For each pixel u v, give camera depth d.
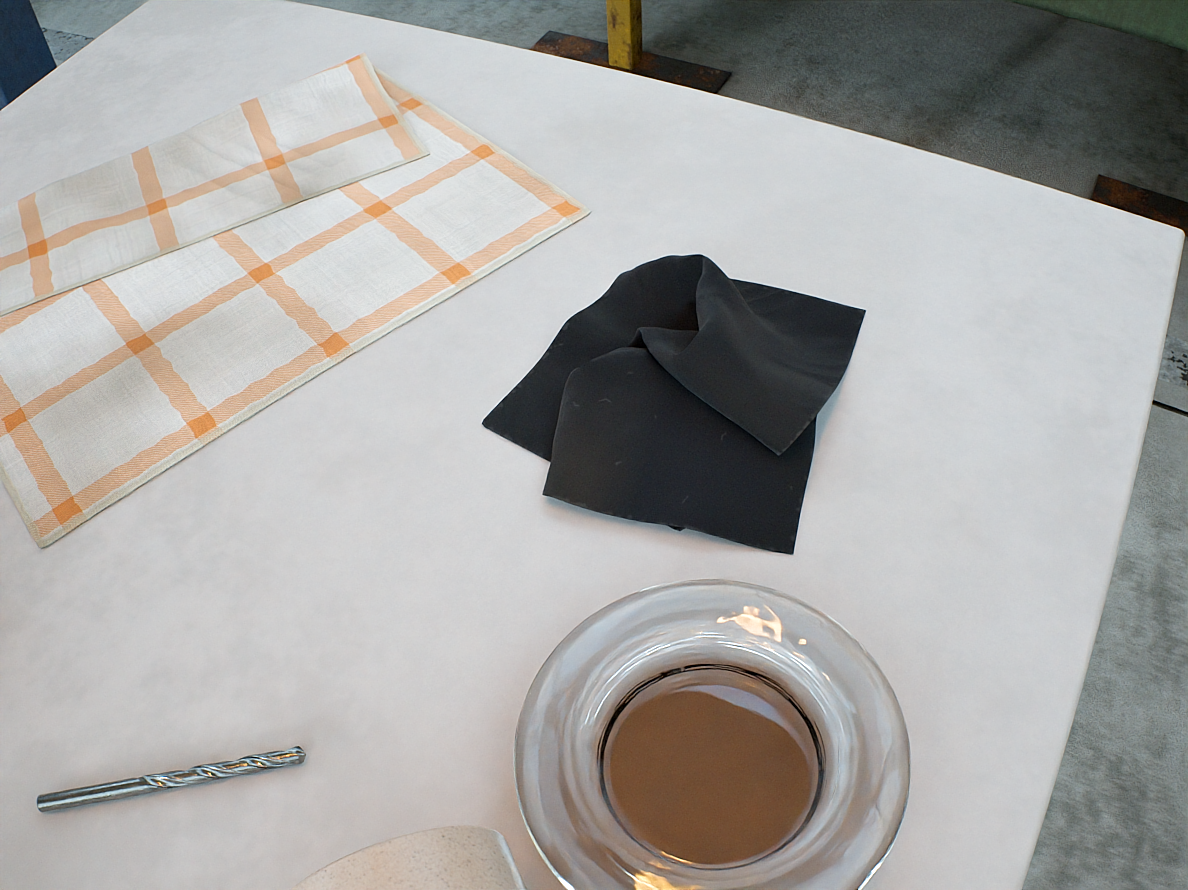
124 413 0.513
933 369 0.508
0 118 0.697
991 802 0.376
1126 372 0.502
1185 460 1.399
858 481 0.469
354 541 0.461
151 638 0.435
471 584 0.446
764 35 2.096
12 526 0.474
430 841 0.304
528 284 0.556
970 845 0.367
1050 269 0.549
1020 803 0.375
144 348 0.540
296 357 0.530
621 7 1.921
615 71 0.679
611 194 0.599
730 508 0.455
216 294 0.563
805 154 0.616
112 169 0.629
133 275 0.577
